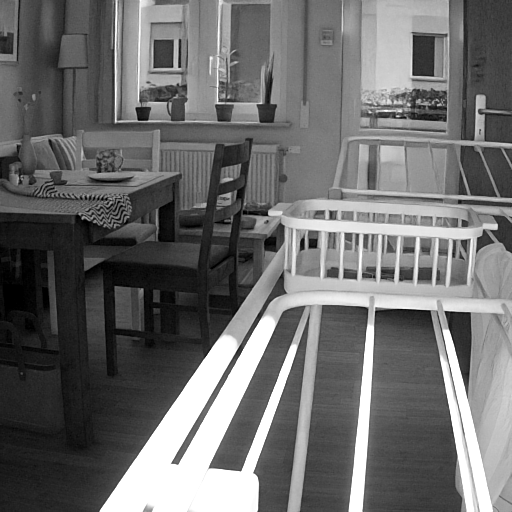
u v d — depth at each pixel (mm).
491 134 2695
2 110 4506
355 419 2506
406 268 714
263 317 531
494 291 903
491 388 726
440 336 556
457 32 4948
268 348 3219
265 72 5118
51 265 3235
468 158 2730
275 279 735
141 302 3880
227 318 3639
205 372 471
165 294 3212
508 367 707
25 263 3294
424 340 3341
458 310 585
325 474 2122
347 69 5157
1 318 3457
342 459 2216
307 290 646
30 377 2266
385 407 2605
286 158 5265
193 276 2662
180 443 387
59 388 2308
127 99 5442
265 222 3817
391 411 2570
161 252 2895
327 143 5195
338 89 5100
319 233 1179
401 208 733
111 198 2338
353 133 5229
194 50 5282
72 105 5229
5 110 4546
